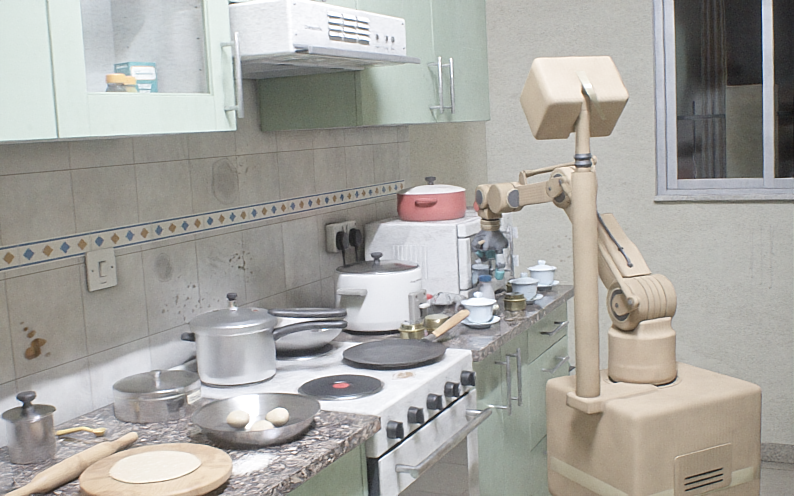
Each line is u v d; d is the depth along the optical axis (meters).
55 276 1.897
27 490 1.475
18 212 1.808
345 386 2.050
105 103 1.573
